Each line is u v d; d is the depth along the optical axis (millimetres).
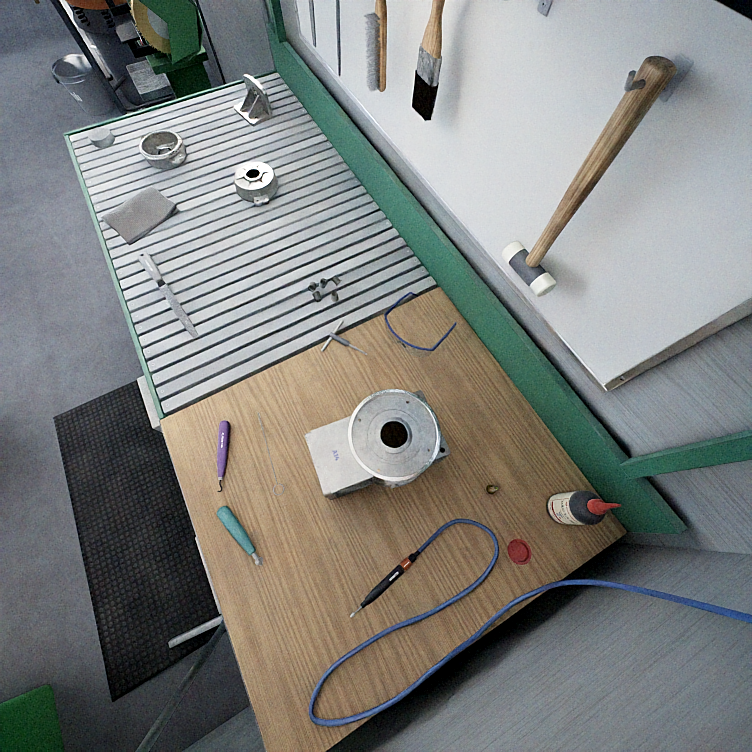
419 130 758
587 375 642
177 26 1235
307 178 1101
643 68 336
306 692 614
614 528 714
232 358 861
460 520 710
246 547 684
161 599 1395
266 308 927
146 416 1682
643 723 386
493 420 801
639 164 418
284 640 642
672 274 440
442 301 925
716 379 467
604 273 522
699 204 384
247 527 714
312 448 649
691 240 406
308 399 820
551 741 429
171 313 910
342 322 886
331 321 914
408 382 837
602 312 556
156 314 915
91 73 2366
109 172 1117
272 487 744
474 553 697
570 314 616
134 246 995
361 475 630
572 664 532
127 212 1027
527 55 478
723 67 324
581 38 413
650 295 476
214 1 1804
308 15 964
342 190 1081
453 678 679
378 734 648
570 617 649
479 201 691
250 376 862
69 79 2322
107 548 1465
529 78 489
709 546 601
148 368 856
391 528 714
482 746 482
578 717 439
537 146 525
